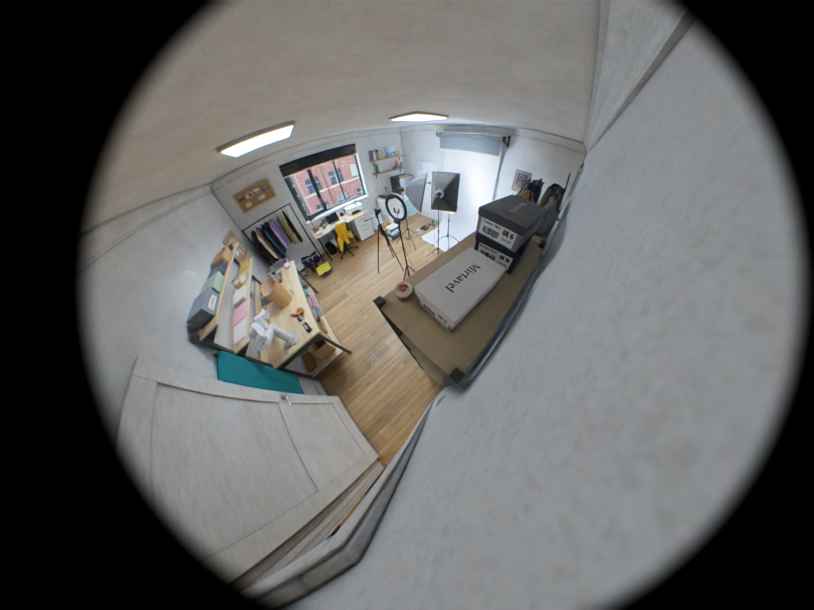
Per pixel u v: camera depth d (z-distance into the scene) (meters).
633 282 0.055
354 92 0.468
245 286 1.053
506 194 2.632
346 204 3.310
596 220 0.167
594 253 0.132
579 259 0.176
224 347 0.581
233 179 1.167
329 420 1.106
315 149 2.025
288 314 1.406
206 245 0.751
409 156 3.489
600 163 0.275
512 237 0.522
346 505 0.454
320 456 0.665
